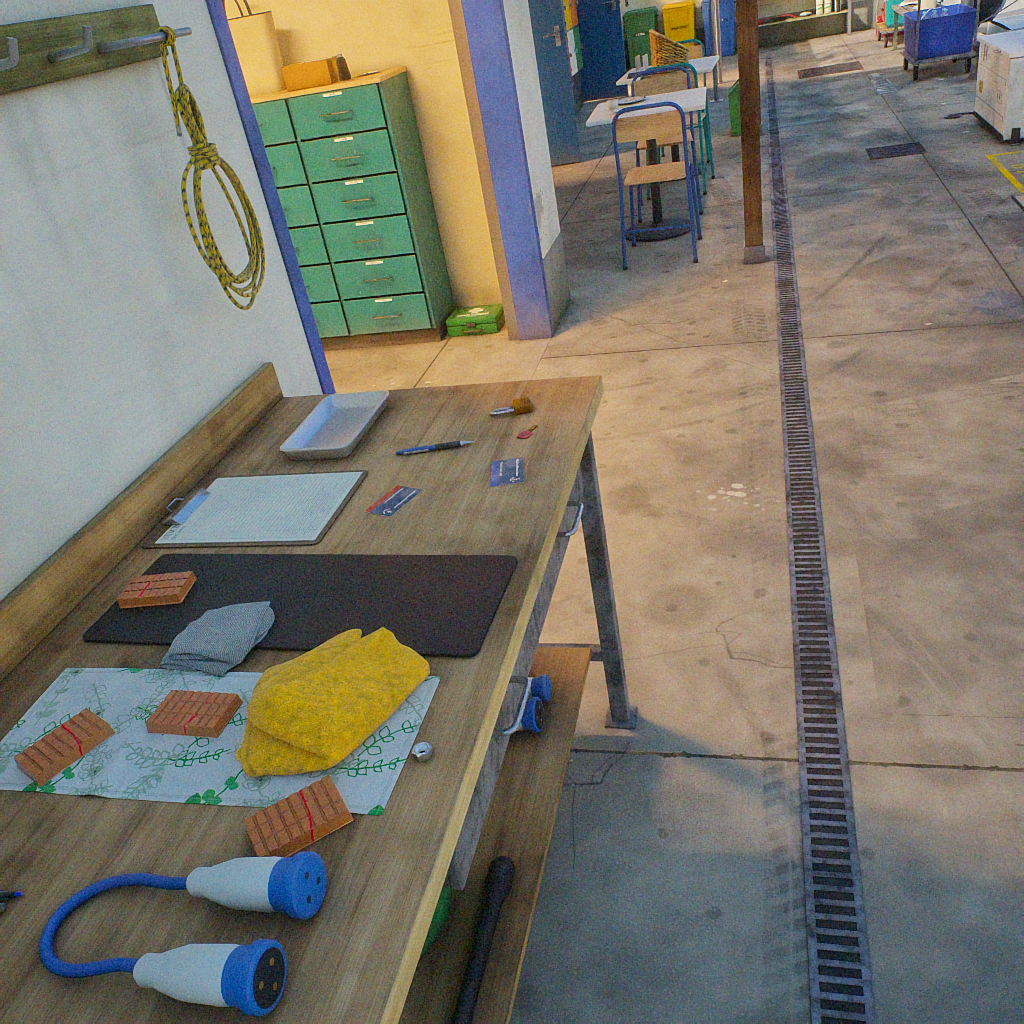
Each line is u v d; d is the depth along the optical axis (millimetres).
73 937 846
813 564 2550
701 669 2267
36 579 1279
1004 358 3428
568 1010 1592
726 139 7786
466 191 4539
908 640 2230
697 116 6102
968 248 4505
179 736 1060
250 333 1860
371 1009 737
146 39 1418
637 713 2176
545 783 1733
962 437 2996
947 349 3576
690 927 1685
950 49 8408
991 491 2707
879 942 1601
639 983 1611
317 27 4281
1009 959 1538
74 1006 785
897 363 3546
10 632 1233
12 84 1261
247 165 1866
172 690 1110
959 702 2035
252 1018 748
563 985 1632
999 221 4771
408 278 4461
